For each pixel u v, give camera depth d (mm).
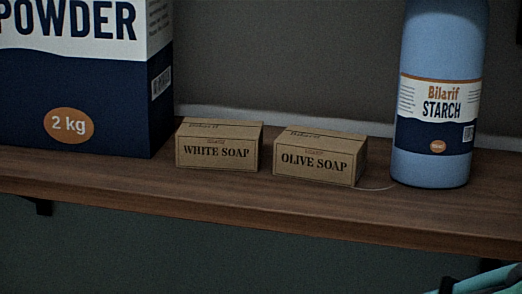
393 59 863
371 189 753
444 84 711
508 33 821
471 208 716
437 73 708
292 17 874
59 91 802
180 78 935
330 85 893
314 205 716
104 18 762
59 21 772
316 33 874
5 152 820
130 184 749
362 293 983
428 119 726
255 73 909
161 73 822
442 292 237
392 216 697
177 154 787
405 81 727
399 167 759
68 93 801
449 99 716
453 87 712
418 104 725
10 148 831
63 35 777
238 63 910
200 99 939
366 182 769
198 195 730
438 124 726
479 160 834
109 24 764
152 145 815
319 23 869
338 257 972
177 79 936
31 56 793
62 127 818
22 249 1093
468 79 712
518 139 861
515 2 807
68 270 1086
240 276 1018
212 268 1024
